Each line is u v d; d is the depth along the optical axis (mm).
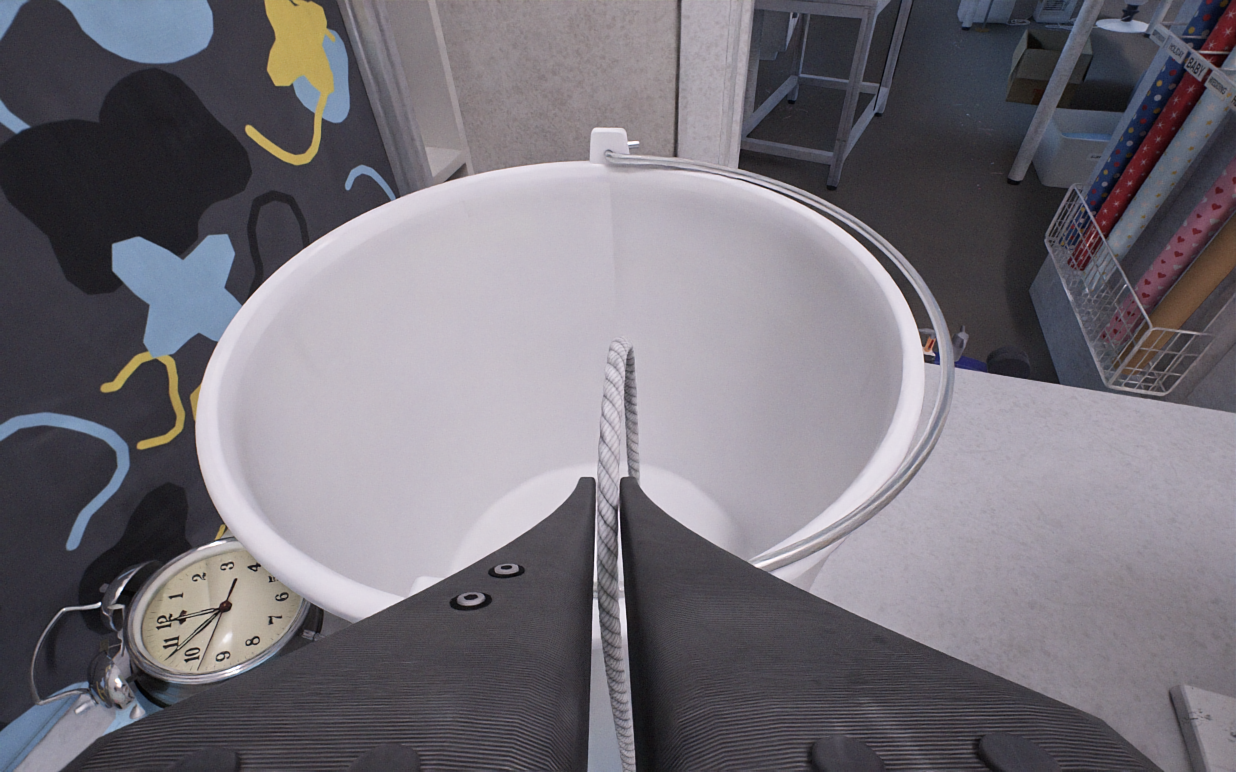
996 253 2070
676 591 65
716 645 53
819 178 2511
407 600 63
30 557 386
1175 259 1113
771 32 3507
